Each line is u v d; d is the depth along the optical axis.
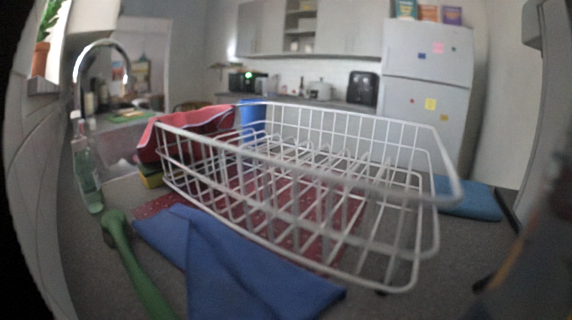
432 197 0.118
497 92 1.369
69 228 0.127
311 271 0.197
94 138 0.517
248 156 0.173
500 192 0.327
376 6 1.723
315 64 2.450
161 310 0.098
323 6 1.930
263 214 0.288
